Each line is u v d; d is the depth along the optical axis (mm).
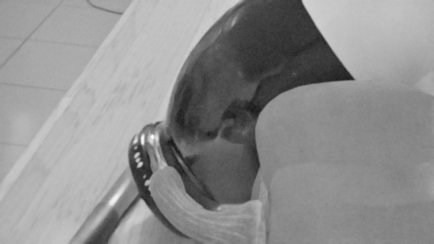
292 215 212
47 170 344
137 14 499
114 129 376
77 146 362
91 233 292
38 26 2983
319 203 209
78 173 343
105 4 3193
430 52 259
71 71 2668
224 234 237
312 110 226
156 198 249
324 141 219
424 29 252
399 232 204
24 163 348
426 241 205
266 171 229
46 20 3032
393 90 233
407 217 205
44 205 322
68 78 2623
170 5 514
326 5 255
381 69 258
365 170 214
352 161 216
